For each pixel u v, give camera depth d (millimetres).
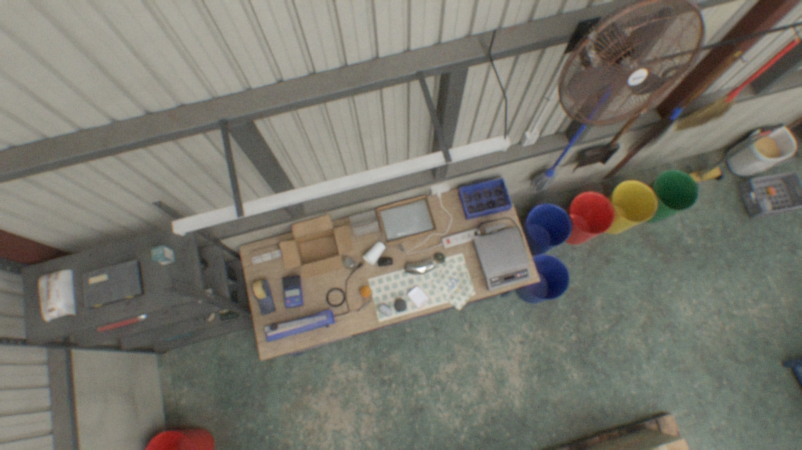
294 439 3685
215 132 2106
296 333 3023
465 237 3206
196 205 2742
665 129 3145
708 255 4068
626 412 3729
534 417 3721
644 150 3435
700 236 4114
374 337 3893
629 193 3956
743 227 4134
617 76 1664
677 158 4271
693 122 3180
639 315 3932
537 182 3527
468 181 3312
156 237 2642
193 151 2201
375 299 3130
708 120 3227
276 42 1690
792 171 4275
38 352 2764
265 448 3669
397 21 1758
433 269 3183
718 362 3828
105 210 2502
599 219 3936
